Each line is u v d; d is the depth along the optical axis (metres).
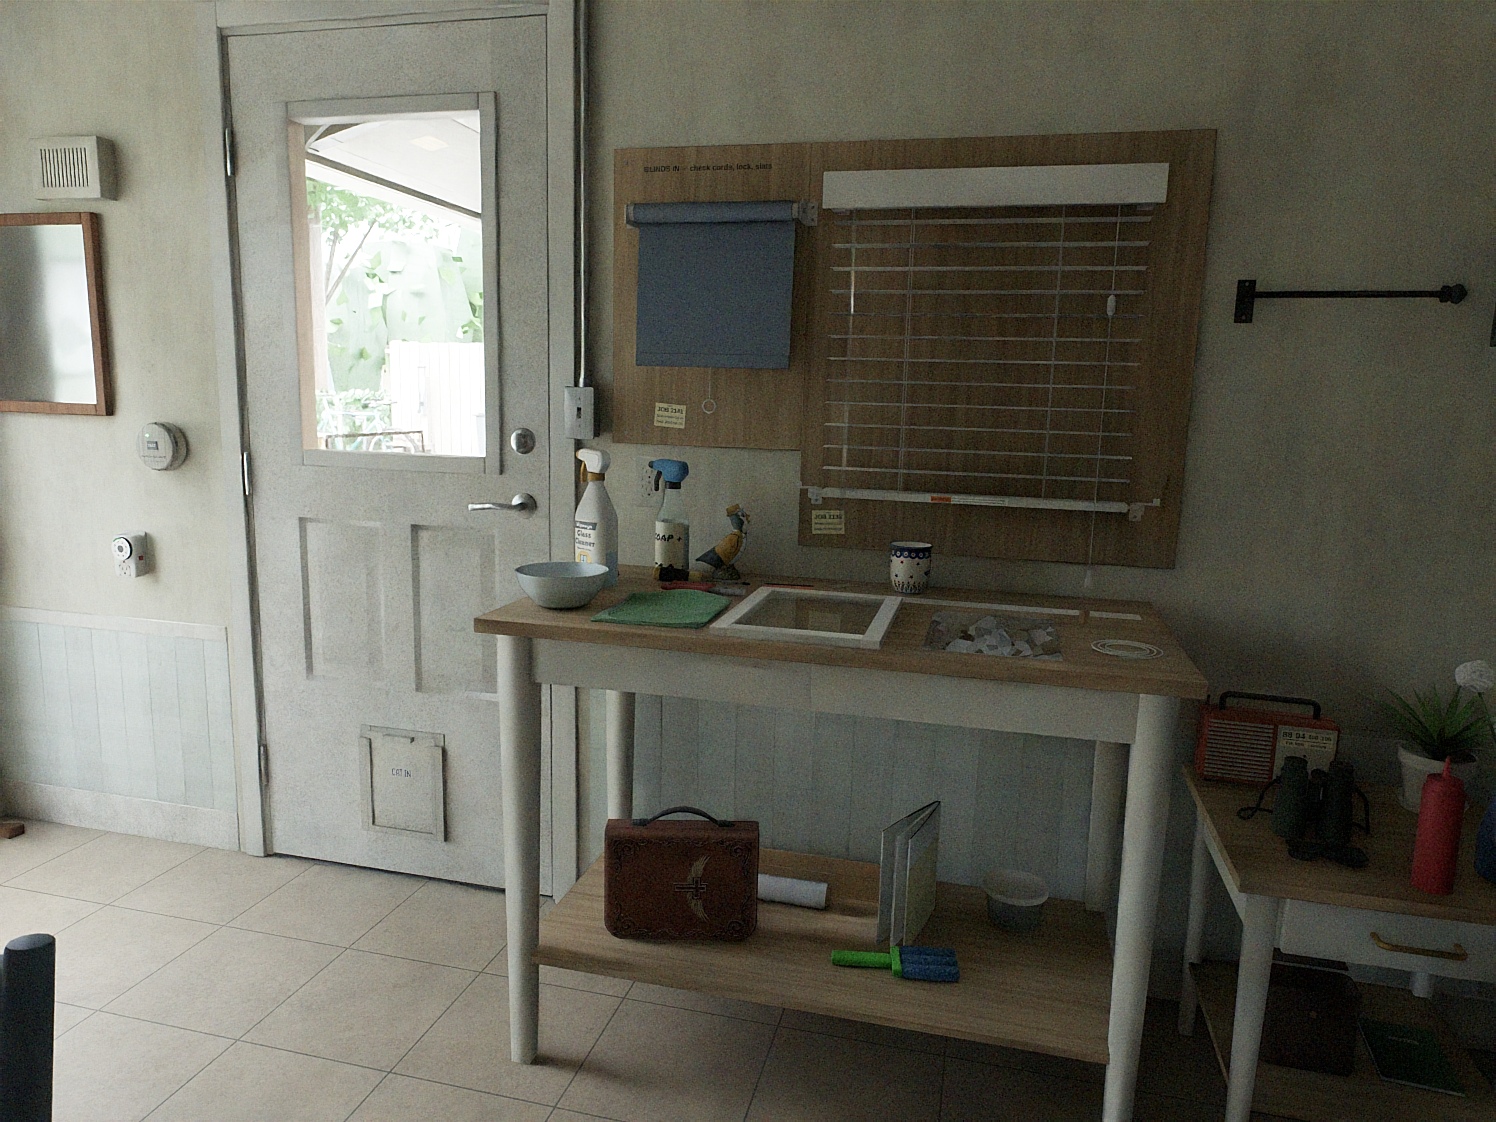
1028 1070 1.861
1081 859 2.095
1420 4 1.726
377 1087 1.768
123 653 2.632
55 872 2.501
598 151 2.118
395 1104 1.728
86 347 2.492
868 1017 1.664
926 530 2.057
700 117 2.055
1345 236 1.806
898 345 2.014
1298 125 1.798
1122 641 1.630
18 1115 0.640
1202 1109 1.770
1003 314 1.871
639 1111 1.727
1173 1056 1.913
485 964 2.154
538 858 1.808
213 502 2.492
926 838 1.899
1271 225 1.832
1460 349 1.790
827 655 1.540
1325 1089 1.597
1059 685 1.461
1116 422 1.936
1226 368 1.887
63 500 2.605
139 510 2.551
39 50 2.415
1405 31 1.737
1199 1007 2.071
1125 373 1.919
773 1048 1.904
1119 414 1.932
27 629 2.699
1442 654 1.872
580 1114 1.716
